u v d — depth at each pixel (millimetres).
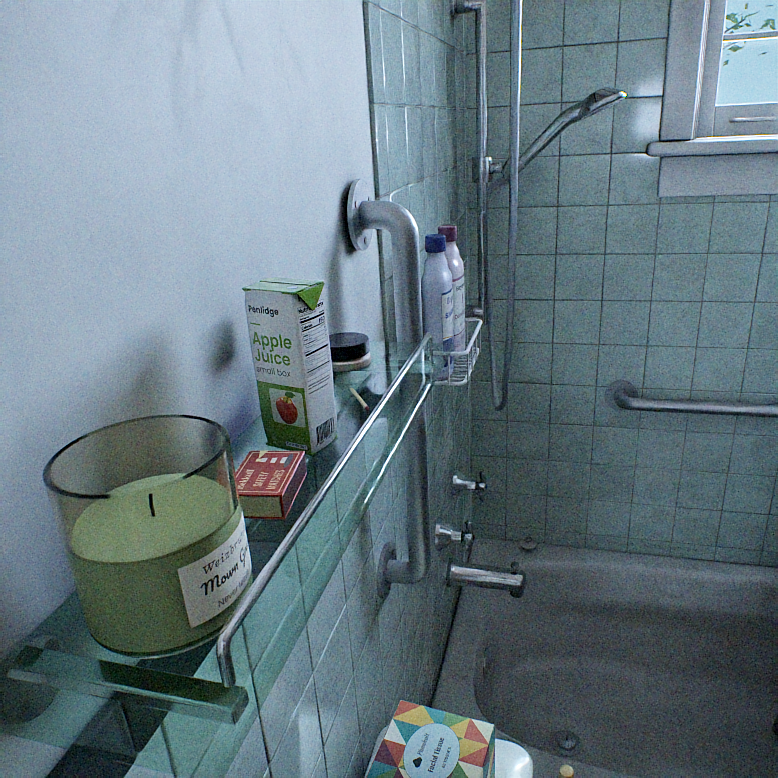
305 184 614
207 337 459
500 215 1529
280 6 544
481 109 1279
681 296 1491
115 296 364
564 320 1583
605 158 1424
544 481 1763
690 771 1509
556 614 1793
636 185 1428
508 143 1464
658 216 1442
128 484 330
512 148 1117
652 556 1745
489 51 1404
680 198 1415
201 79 436
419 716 735
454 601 1607
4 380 293
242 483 397
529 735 1627
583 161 1438
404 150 938
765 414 1474
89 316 344
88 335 344
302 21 589
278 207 560
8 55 286
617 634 1777
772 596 1634
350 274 751
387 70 836
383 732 868
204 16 435
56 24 312
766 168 1341
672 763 1531
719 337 1503
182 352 430
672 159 1381
